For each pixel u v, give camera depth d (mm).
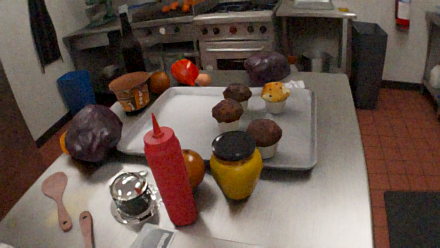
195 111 780
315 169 528
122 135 725
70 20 2728
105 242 433
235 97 694
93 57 3206
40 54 2346
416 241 1152
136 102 800
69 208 507
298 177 517
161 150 372
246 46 2065
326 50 2651
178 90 879
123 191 457
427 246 1101
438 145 1751
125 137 672
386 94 2517
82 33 2512
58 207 505
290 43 2649
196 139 665
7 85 1371
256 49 1988
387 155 1787
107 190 548
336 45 2586
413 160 1685
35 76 2372
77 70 2864
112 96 3275
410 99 2380
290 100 767
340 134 610
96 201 522
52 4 2419
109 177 583
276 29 2108
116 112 845
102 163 629
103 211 497
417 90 2501
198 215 472
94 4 2544
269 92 679
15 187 1453
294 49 2758
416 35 2206
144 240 394
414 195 1419
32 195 548
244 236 422
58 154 2339
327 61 2374
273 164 522
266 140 532
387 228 1292
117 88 830
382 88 2632
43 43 2367
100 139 591
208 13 2122
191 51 2325
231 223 448
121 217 479
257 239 414
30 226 464
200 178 507
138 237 400
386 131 2020
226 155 431
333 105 720
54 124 2681
